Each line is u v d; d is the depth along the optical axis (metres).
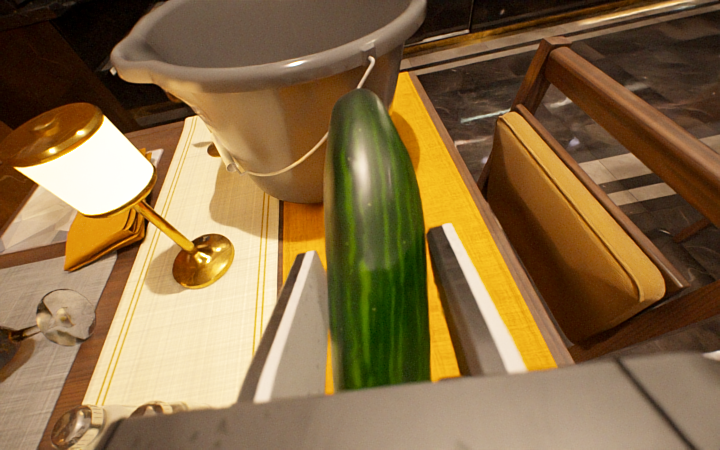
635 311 0.337
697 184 0.282
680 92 1.605
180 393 0.337
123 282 0.444
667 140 0.300
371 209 0.090
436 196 0.454
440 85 1.984
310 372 0.080
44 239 0.523
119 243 0.463
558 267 0.437
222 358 0.354
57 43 0.869
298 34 0.489
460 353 0.066
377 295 0.089
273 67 0.238
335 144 0.099
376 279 0.089
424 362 0.098
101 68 0.981
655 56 1.830
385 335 0.089
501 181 0.554
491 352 0.054
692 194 0.290
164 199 0.542
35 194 0.609
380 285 0.089
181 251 0.446
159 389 0.343
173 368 0.355
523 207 0.492
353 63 0.254
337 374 0.096
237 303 0.394
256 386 0.061
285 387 0.065
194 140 0.645
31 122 0.247
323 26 0.479
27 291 0.459
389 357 0.090
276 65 0.238
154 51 0.335
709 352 0.902
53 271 0.475
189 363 0.356
